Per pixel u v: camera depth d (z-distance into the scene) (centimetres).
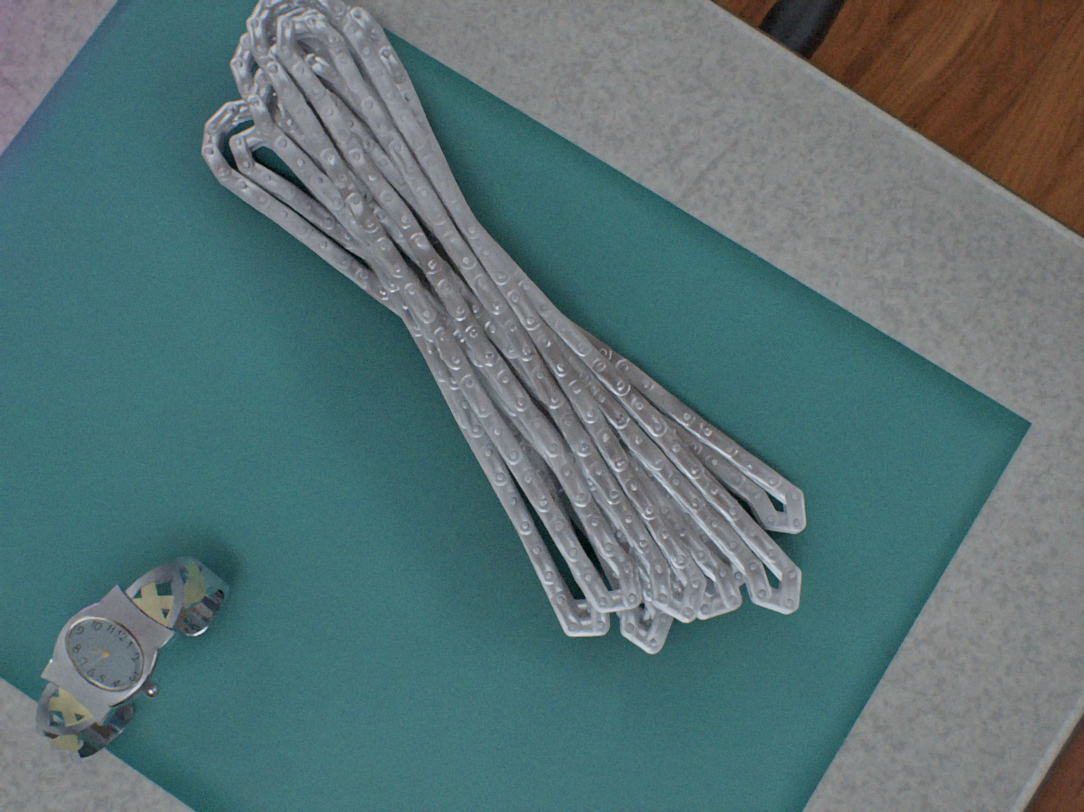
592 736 44.9
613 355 46.1
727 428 46.7
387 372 47.1
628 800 44.6
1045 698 45.2
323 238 46.8
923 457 46.5
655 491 42.9
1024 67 128.2
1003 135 127.0
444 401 46.9
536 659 45.4
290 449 46.6
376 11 49.6
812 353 47.2
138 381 47.0
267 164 48.4
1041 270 47.8
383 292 46.3
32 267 47.7
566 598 43.4
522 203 48.2
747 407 46.9
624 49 49.3
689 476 42.9
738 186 48.4
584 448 42.5
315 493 46.3
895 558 45.9
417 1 49.6
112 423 46.8
